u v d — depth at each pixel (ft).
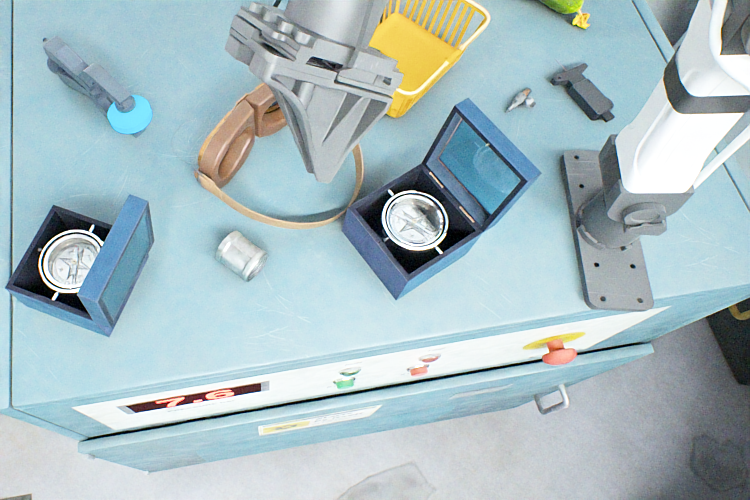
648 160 1.768
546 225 2.365
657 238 2.341
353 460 5.075
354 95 1.321
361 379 2.747
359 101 1.310
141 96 2.626
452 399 3.596
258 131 2.429
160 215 2.388
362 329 2.196
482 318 2.211
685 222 2.368
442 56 2.698
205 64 2.697
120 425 2.789
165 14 2.819
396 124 2.562
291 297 2.247
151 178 2.458
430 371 2.871
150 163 2.487
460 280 2.272
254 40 1.208
